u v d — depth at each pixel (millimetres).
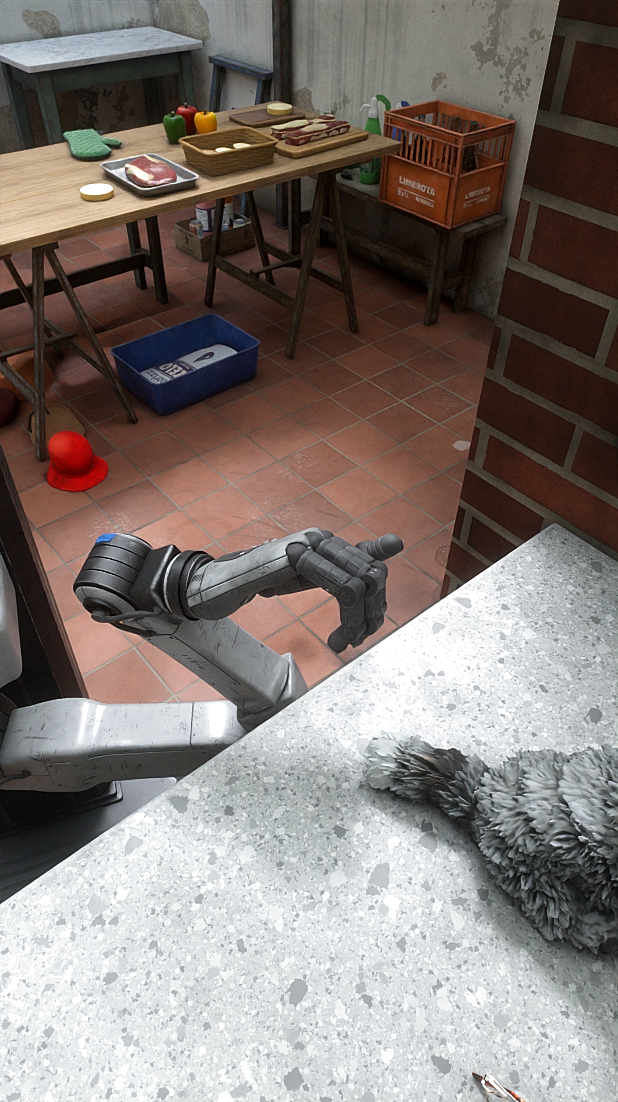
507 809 603
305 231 4021
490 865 618
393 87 3167
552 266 818
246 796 694
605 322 798
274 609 2051
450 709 766
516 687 787
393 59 3104
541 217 802
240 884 635
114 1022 561
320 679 1883
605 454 874
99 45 3823
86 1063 542
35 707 913
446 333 3210
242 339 2912
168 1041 552
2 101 3984
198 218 3755
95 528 2282
